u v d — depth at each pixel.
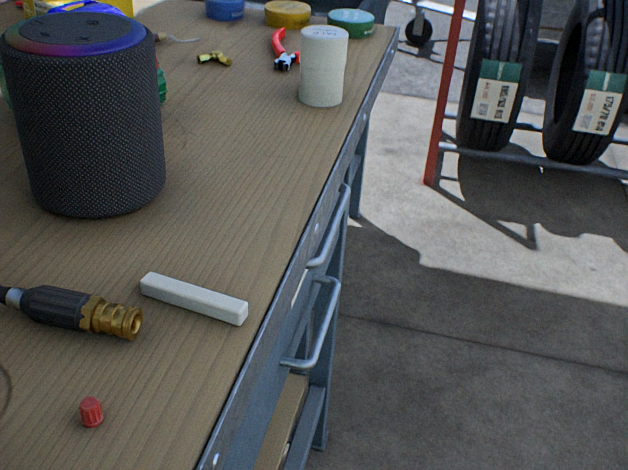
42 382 0.335
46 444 0.304
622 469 1.369
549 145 2.239
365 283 1.845
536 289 1.865
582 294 1.858
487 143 2.221
